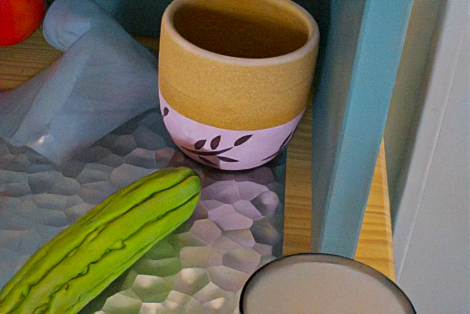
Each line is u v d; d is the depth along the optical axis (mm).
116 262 496
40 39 710
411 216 804
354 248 522
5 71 673
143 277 528
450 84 734
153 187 533
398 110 780
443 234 825
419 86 767
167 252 546
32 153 604
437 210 812
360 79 463
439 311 875
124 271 531
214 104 562
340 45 531
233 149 581
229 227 567
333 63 558
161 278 529
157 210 524
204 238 558
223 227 567
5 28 655
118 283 523
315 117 633
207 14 616
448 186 797
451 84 737
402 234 816
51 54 696
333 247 521
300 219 579
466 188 797
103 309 507
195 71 556
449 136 770
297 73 563
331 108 538
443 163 785
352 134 481
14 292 463
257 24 623
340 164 491
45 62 687
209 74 552
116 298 514
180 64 561
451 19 703
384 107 471
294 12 602
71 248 486
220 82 553
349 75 472
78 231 494
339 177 496
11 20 652
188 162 612
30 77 670
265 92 558
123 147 618
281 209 585
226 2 616
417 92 770
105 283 494
